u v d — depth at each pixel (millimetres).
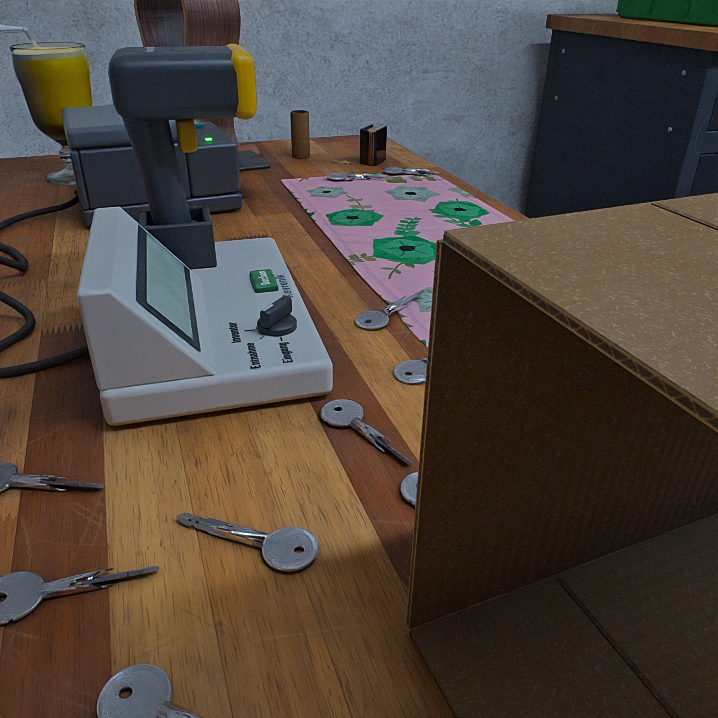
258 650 263
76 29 1293
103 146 657
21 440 377
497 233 177
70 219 707
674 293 145
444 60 1569
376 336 490
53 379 433
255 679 252
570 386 233
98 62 1334
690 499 310
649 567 298
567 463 255
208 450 372
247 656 260
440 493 233
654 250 168
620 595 284
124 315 351
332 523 324
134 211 687
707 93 1194
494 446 232
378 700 245
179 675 253
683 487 301
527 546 273
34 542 310
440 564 254
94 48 1320
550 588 287
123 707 237
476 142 1707
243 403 398
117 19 1309
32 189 801
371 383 435
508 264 158
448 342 199
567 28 1474
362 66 1505
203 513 328
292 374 397
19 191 793
